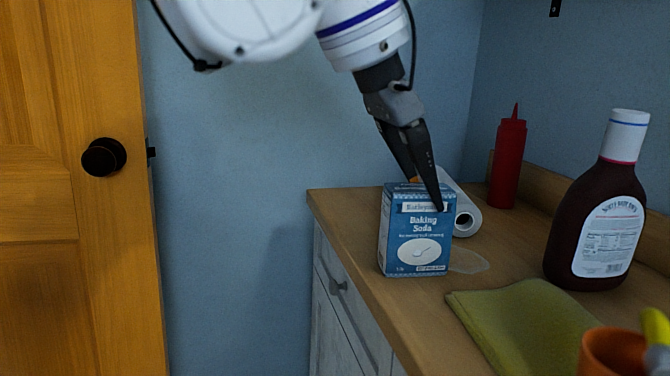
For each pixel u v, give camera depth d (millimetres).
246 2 276
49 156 789
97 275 868
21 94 745
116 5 728
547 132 899
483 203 909
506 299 535
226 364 1223
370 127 1113
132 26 742
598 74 775
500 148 852
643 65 693
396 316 512
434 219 576
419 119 508
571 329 464
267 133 1048
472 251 688
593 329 344
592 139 793
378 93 501
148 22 909
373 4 444
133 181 824
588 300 565
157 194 1025
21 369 904
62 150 790
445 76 1123
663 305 562
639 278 629
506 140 840
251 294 1174
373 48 462
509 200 874
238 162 1052
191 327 1158
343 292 796
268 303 1197
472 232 729
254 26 282
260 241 1132
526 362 431
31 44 728
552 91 881
